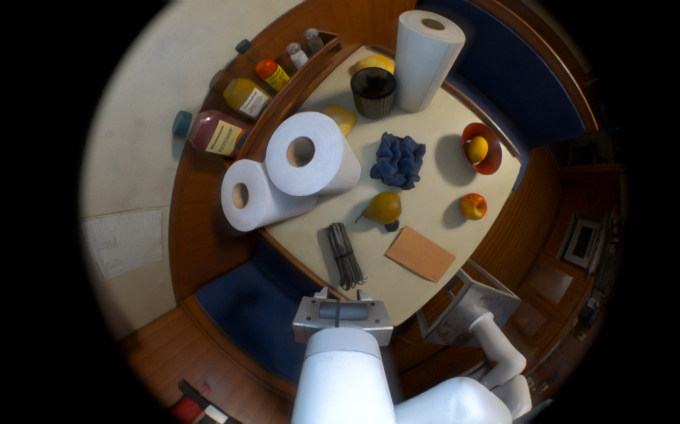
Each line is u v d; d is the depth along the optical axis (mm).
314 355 89
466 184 383
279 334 540
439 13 260
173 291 266
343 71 397
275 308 661
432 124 381
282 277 784
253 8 77
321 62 273
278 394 285
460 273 489
